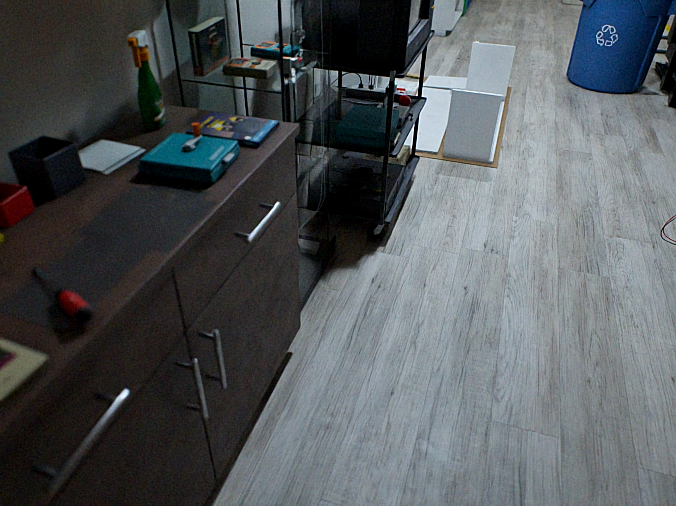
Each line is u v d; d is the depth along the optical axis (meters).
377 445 1.539
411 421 1.607
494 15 5.955
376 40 1.932
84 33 1.238
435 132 3.286
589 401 1.680
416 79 4.145
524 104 3.756
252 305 1.346
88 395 0.793
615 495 1.430
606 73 3.894
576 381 1.744
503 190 2.758
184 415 1.105
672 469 1.495
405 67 1.966
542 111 3.656
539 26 5.588
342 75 2.637
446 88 3.922
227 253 1.150
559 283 2.152
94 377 0.798
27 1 1.079
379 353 1.827
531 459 1.512
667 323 1.975
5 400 0.658
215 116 1.379
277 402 1.654
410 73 4.260
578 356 1.834
